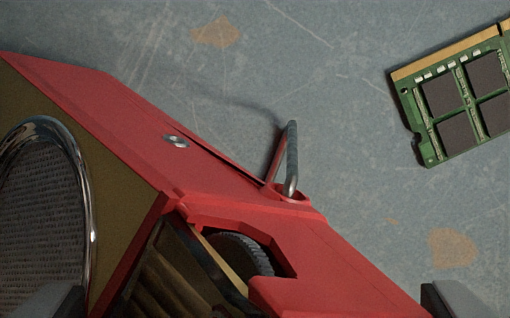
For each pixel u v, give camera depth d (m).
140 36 0.244
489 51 0.258
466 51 0.257
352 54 0.254
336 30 0.252
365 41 0.254
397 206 0.271
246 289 0.140
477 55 0.258
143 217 0.164
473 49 0.257
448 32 0.257
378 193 0.268
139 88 0.248
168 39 0.245
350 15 0.251
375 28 0.253
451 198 0.273
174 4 0.243
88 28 0.241
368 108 0.260
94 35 0.242
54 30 0.240
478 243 0.279
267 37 0.249
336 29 0.251
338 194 0.267
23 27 0.238
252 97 0.254
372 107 0.260
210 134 0.255
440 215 0.274
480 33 0.256
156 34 0.244
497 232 0.279
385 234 0.273
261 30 0.248
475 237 0.278
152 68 0.247
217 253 0.147
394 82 0.257
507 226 0.278
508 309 0.287
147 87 0.248
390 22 0.253
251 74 0.252
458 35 0.258
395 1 0.252
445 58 0.257
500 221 0.278
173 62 0.247
